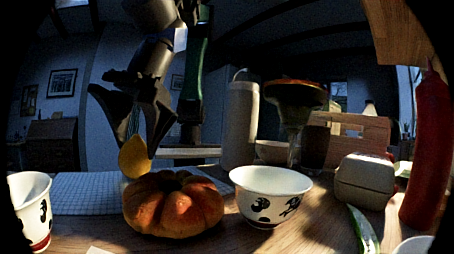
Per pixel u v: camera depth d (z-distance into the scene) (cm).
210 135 219.5
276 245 11.4
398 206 13.2
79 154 137.5
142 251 8.9
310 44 196.5
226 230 13.7
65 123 121.0
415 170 9.3
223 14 153.5
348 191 17.3
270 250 10.8
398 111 101.7
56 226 6.3
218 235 12.8
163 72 17.8
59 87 119.4
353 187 16.6
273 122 209.4
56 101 121.0
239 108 30.3
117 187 18.2
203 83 234.2
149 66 15.7
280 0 113.2
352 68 183.8
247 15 152.7
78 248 5.9
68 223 7.8
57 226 6.4
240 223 15.0
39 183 5.8
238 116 30.6
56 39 87.0
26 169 82.9
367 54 154.7
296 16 136.0
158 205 12.3
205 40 39.3
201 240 11.8
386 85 139.4
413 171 9.8
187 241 11.4
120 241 9.1
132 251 8.5
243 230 13.8
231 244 11.6
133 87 13.0
